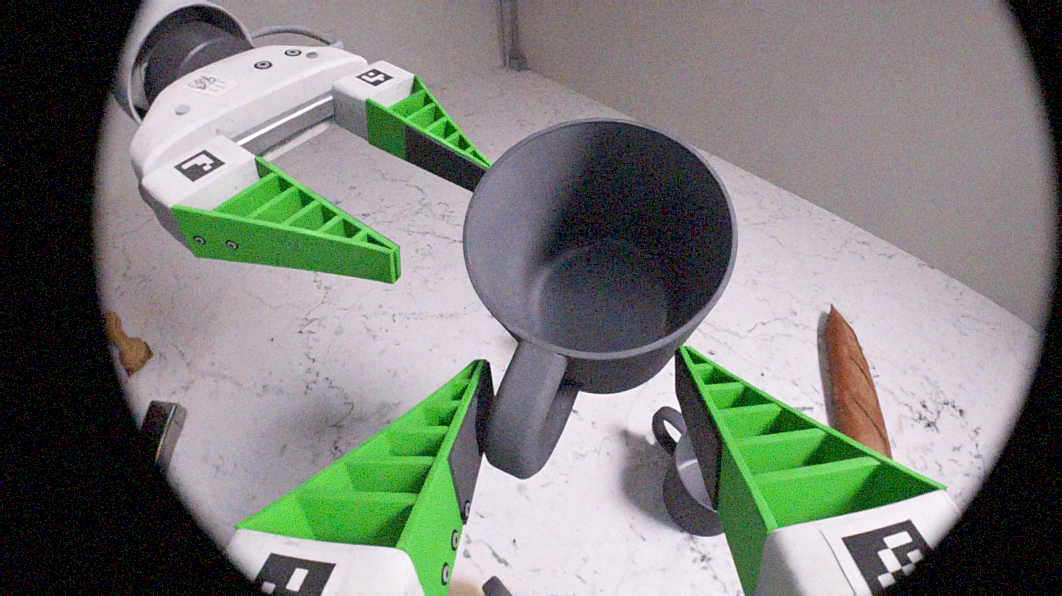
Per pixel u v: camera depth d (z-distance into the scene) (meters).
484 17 1.152
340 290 0.574
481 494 0.384
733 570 0.334
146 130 0.136
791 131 0.730
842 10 0.585
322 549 0.062
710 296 0.116
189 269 0.591
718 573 0.332
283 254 0.139
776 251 0.654
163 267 0.591
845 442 0.080
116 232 0.649
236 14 0.758
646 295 0.197
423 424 0.107
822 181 0.724
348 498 0.075
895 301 0.575
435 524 0.077
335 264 0.143
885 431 0.399
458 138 0.193
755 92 0.751
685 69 0.842
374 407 0.446
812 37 0.636
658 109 0.939
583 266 0.207
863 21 0.569
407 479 0.086
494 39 1.209
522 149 0.147
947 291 0.588
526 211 0.170
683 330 0.109
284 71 0.179
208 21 0.213
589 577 0.332
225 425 0.413
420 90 0.206
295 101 0.184
